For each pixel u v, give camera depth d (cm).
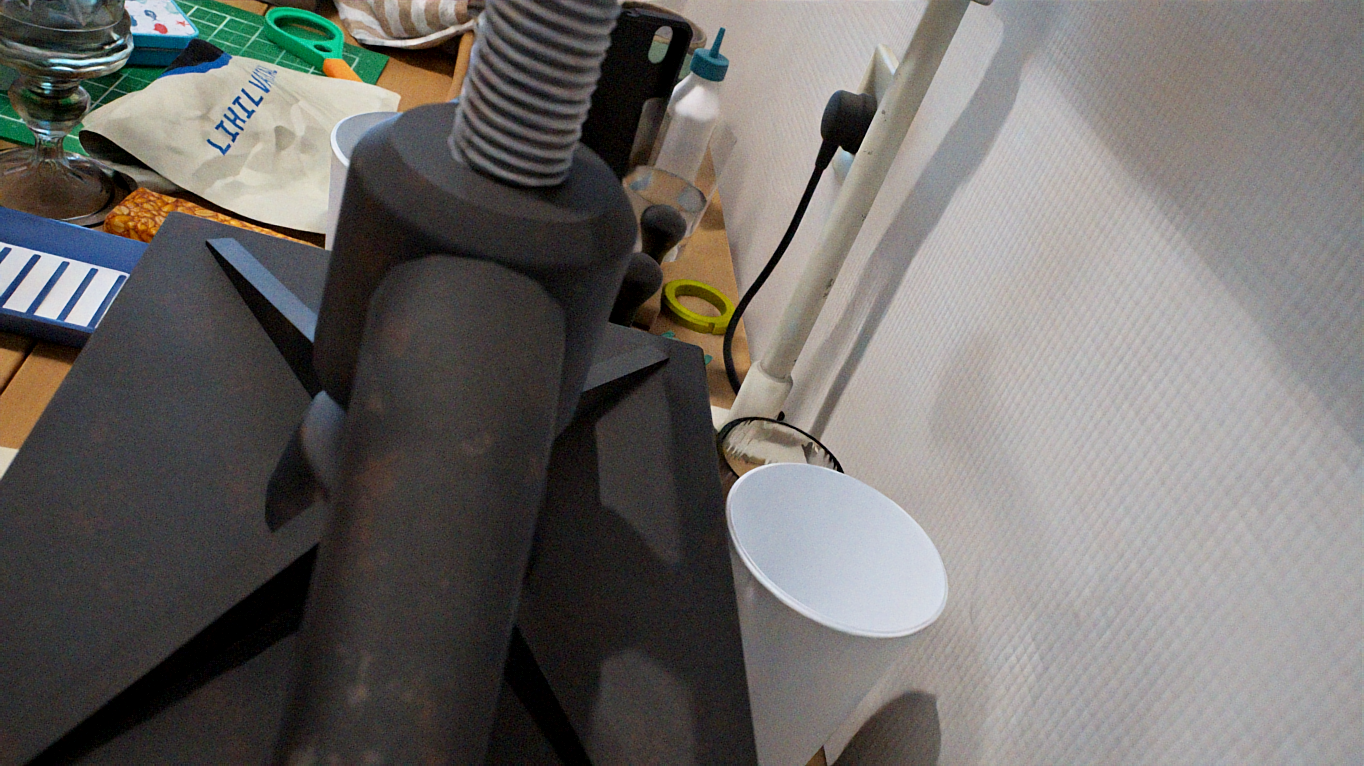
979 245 55.7
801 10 96.5
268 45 91.2
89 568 30.0
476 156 27.6
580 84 27.0
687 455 42.9
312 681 21.3
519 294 26.3
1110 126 47.2
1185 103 42.7
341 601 21.7
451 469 22.6
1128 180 45.0
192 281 40.9
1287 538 33.1
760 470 45.5
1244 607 34.1
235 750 27.5
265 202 72.7
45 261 60.7
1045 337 48.1
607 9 26.2
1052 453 45.6
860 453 63.3
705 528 39.9
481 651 22.2
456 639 21.7
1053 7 54.3
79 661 27.9
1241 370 36.6
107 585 29.8
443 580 21.9
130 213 65.5
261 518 33.4
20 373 55.0
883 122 58.1
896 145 58.7
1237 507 35.3
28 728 25.4
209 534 32.3
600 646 34.0
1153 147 43.9
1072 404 45.0
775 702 43.0
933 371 57.2
